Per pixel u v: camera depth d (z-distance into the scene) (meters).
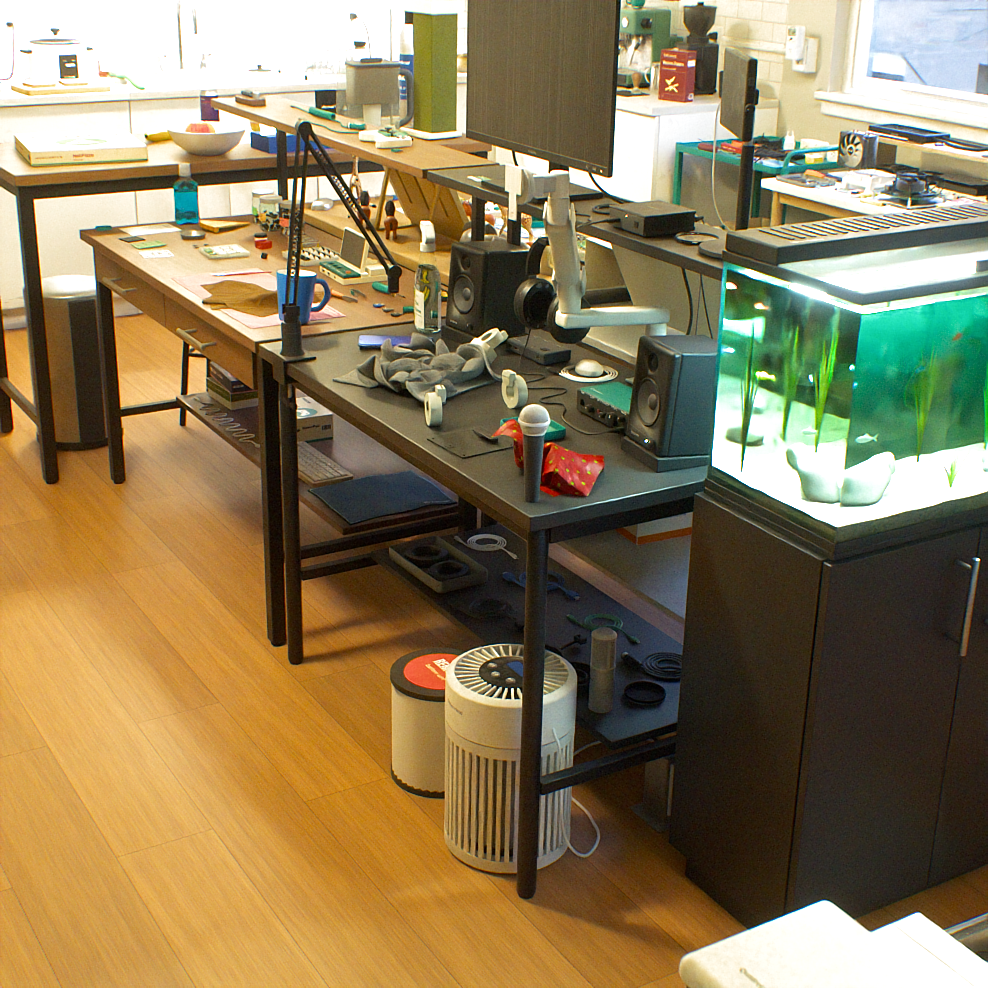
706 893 2.757
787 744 2.446
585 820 2.968
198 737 3.228
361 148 3.614
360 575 3.999
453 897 2.734
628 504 2.503
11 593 3.859
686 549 3.599
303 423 4.174
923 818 2.619
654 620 3.786
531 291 3.057
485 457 2.654
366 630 3.705
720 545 2.506
